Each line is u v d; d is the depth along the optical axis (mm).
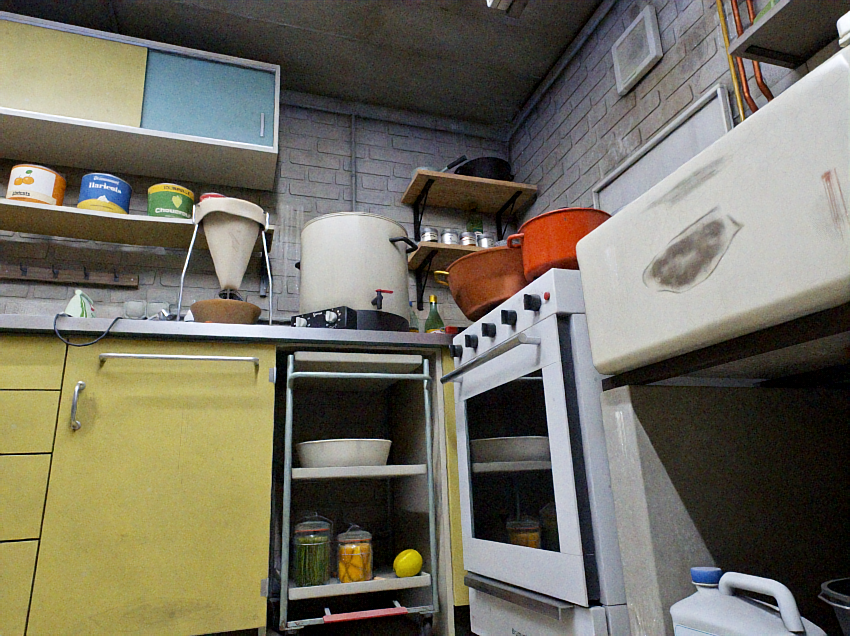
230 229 1809
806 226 696
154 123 2029
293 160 2499
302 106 2565
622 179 1978
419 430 1963
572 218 1328
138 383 1530
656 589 957
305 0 2129
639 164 1898
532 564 1240
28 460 1409
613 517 1116
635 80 1949
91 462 1448
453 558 1665
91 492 1431
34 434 1428
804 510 1095
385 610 1539
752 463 1087
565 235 1321
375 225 1877
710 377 1173
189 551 1462
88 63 2000
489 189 2524
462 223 2683
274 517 2004
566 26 2300
